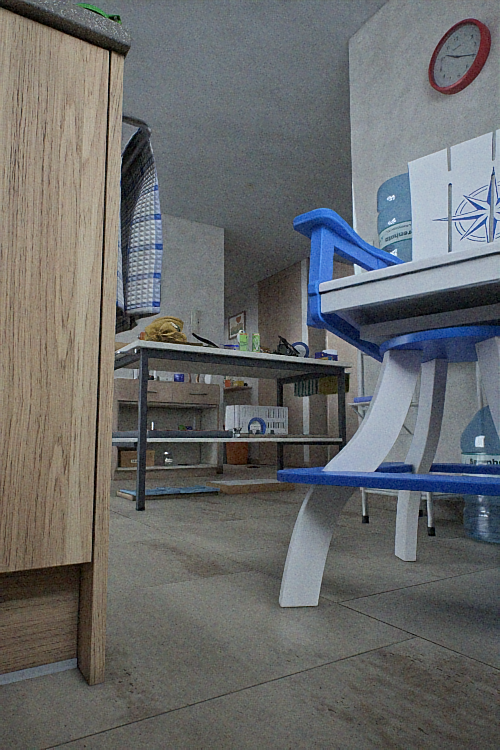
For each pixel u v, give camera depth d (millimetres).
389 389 995
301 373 3199
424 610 913
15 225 643
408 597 989
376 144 2425
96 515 659
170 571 1189
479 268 813
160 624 846
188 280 4734
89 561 648
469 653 729
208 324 4799
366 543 1507
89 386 671
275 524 1851
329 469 966
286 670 676
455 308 1033
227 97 3094
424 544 1492
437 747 506
